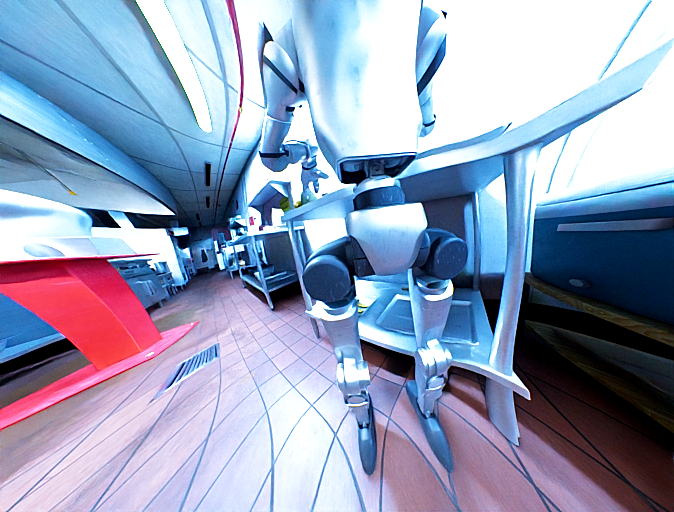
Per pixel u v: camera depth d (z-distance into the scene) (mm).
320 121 170
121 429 508
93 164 1187
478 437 321
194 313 1374
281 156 320
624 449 340
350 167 230
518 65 482
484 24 519
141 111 1394
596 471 314
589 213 307
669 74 402
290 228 812
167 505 348
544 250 389
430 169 305
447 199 778
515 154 206
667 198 256
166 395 554
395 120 168
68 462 491
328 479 299
